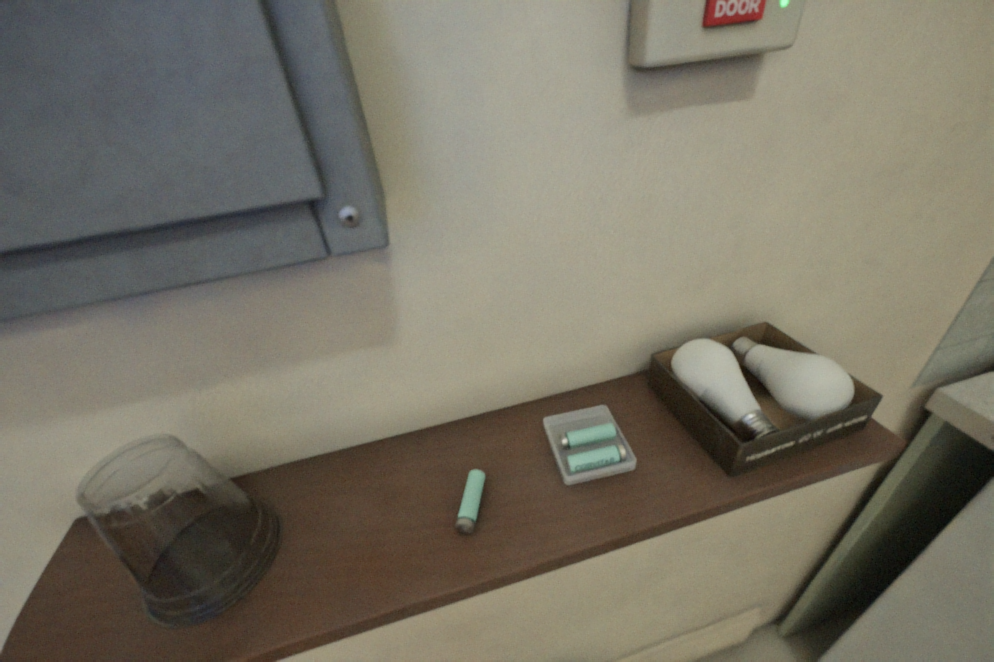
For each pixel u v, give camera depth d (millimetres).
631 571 726
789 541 847
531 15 251
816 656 1085
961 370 637
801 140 346
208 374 323
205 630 278
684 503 320
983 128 390
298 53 163
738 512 708
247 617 282
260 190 178
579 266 357
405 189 287
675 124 311
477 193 301
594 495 333
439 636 672
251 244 197
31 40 136
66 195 162
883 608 779
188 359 312
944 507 866
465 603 633
